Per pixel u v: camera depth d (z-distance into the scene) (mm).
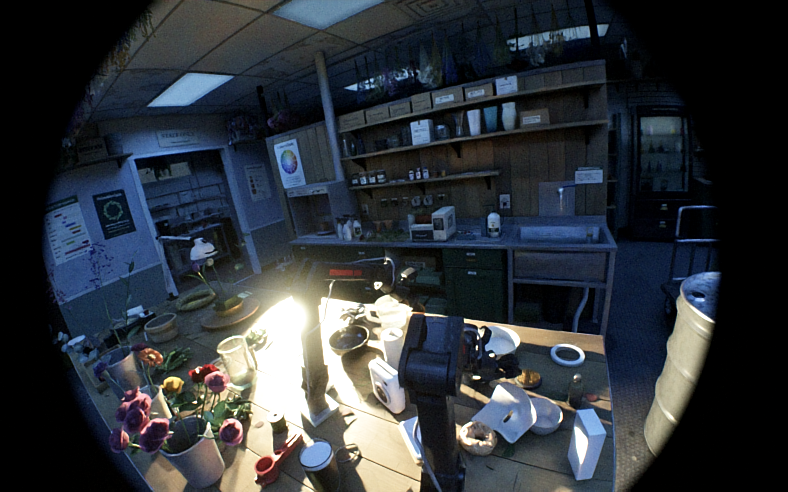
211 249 1711
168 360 1199
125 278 3464
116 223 3354
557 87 1923
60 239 2786
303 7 1919
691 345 1051
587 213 2267
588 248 1820
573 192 2268
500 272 2208
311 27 2256
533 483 579
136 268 3583
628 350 2037
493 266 2220
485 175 2375
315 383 839
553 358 926
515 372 701
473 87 2228
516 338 1017
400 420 817
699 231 3316
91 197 3083
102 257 3227
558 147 2220
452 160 2686
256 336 1346
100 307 3204
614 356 2019
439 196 2846
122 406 571
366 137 3046
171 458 603
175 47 2026
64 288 2835
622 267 3287
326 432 812
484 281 2306
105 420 907
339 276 857
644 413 1508
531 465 621
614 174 4074
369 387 962
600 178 2132
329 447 632
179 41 1953
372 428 805
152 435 519
